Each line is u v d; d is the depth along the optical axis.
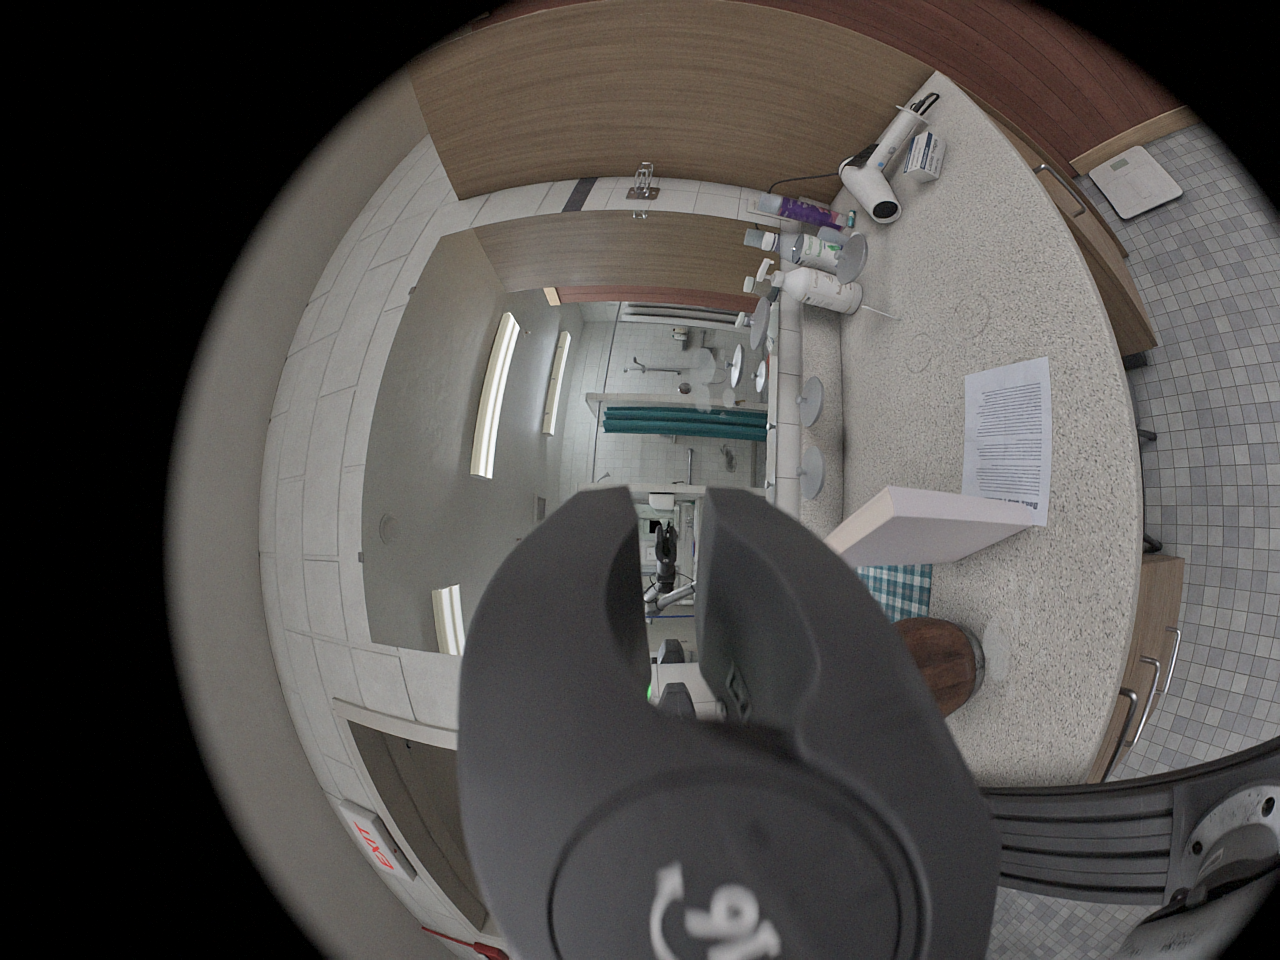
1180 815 0.064
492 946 0.386
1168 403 0.464
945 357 0.388
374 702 0.385
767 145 0.437
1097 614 0.212
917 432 0.461
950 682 0.271
